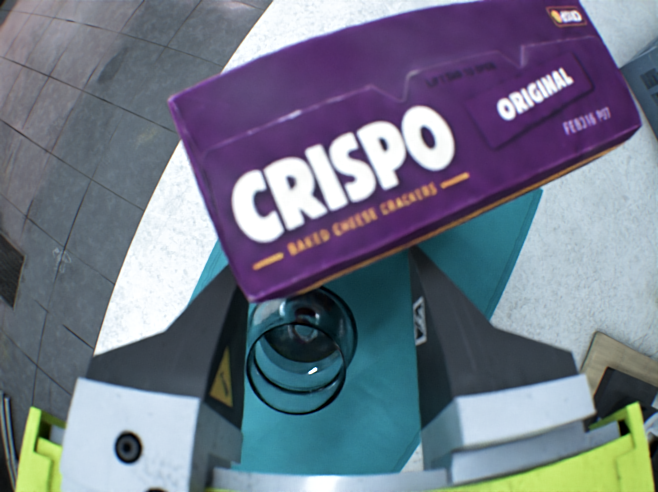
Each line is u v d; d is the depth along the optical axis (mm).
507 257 303
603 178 310
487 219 302
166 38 1099
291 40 295
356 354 297
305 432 295
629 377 282
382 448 298
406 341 299
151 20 1095
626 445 59
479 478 62
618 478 53
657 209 315
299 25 295
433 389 85
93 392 66
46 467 57
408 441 299
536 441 66
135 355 77
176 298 291
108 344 287
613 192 311
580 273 308
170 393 70
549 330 306
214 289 101
